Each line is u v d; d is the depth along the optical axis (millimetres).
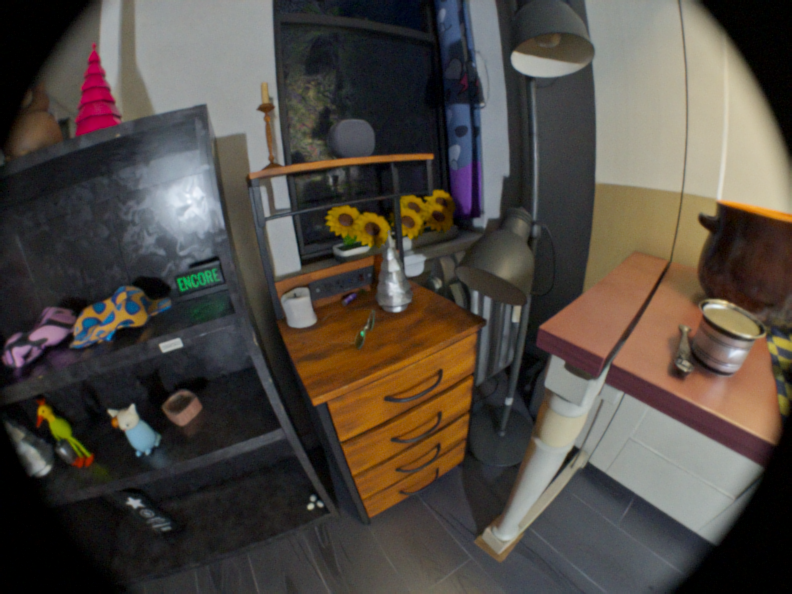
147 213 455
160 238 486
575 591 386
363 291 799
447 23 764
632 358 215
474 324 595
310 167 478
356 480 556
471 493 743
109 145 238
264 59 526
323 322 657
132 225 442
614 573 390
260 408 546
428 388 527
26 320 321
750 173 249
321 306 736
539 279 1224
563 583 416
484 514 667
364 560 565
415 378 544
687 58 266
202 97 485
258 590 453
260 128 587
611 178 508
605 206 542
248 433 479
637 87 377
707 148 304
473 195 1033
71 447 316
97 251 407
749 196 261
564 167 955
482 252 500
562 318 299
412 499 749
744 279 192
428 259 973
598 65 426
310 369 497
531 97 505
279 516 629
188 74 445
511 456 829
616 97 426
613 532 495
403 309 679
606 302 318
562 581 422
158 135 287
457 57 809
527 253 495
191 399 513
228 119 538
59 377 242
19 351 227
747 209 181
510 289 592
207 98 492
